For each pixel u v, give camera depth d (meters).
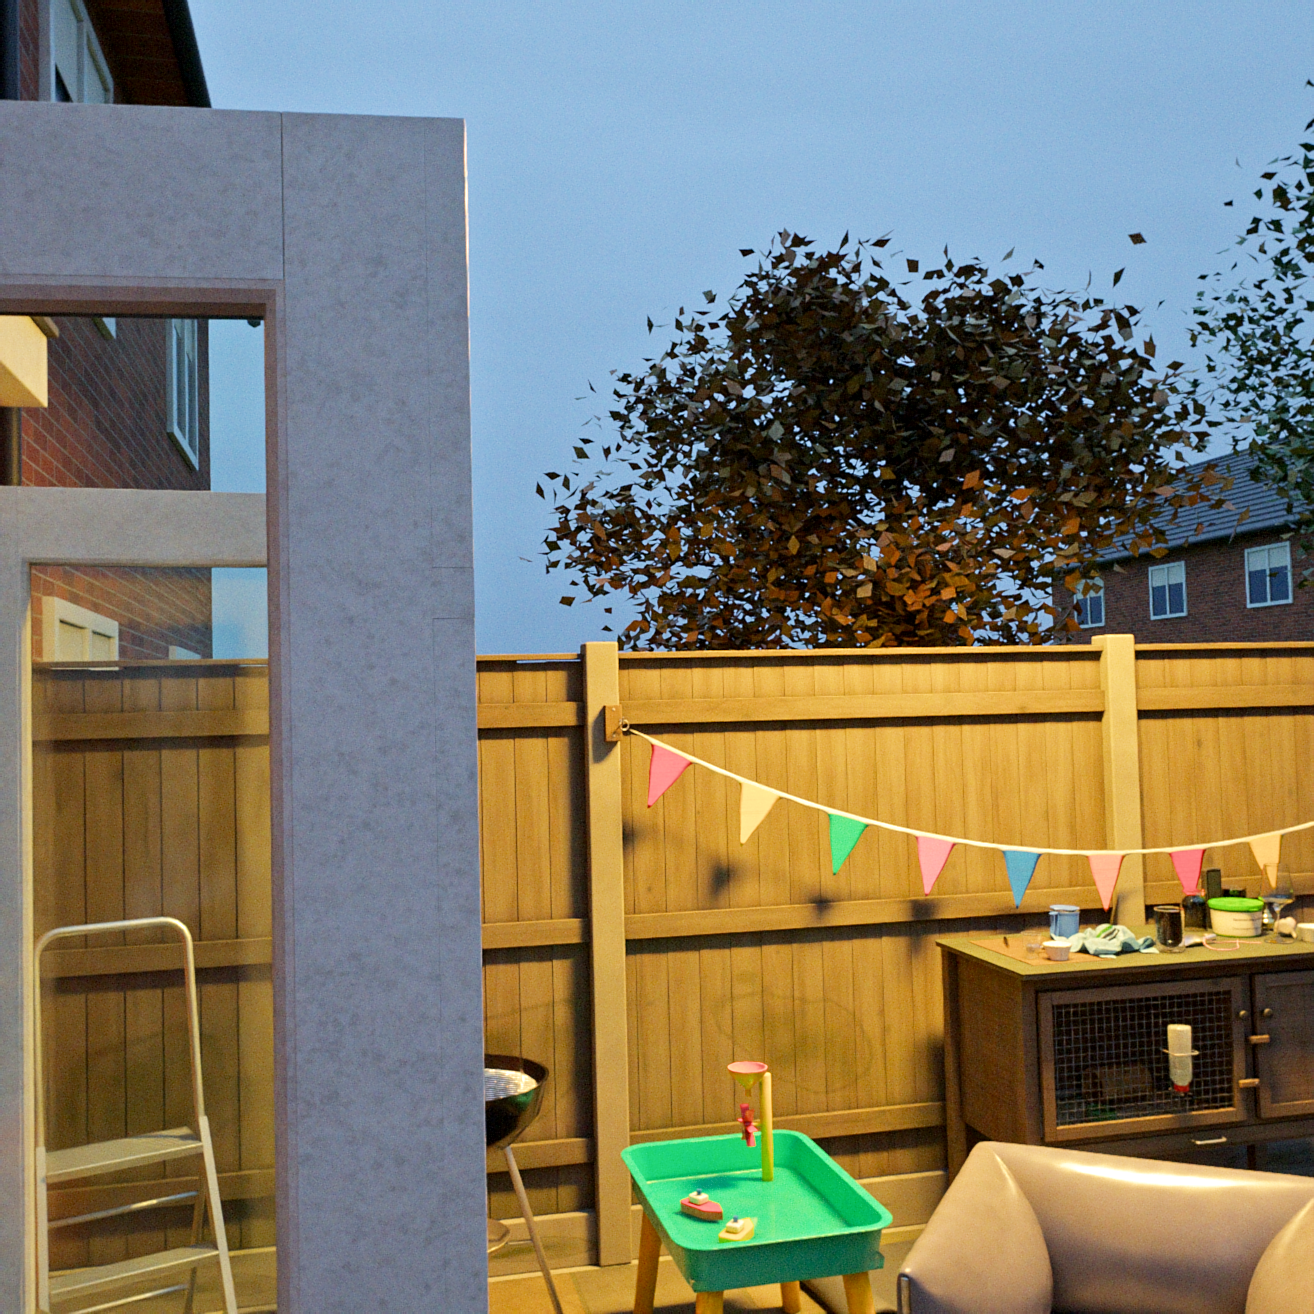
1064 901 4.272
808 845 4.106
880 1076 4.126
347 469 0.827
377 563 0.827
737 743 4.068
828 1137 4.077
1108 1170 2.567
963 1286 2.189
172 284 0.818
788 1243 2.890
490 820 3.884
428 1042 0.819
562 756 3.942
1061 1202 2.546
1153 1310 2.411
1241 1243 2.395
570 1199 3.888
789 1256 2.894
